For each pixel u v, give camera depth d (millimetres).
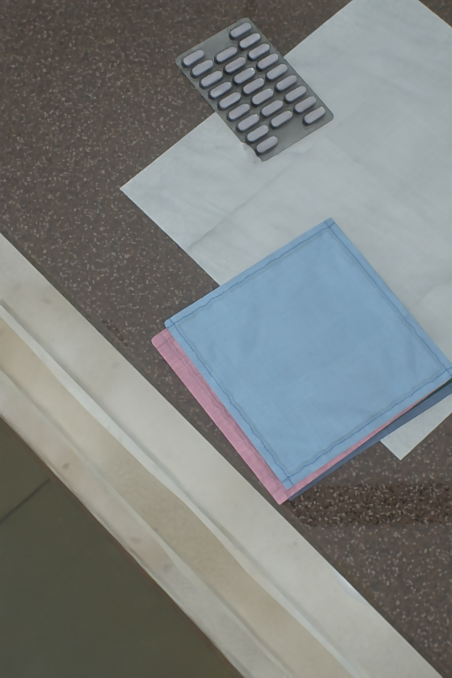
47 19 1111
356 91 1084
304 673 1445
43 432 1819
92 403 1290
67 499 1875
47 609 1811
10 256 1345
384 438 963
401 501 945
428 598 917
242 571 1490
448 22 1115
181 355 985
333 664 1449
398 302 1003
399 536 934
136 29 1108
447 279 1016
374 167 1052
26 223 1032
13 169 1052
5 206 1038
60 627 1802
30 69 1091
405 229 1031
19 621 1804
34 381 1580
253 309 998
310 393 972
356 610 1203
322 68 1094
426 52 1101
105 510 1775
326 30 1109
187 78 1089
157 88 1085
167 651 1790
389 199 1042
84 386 1289
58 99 1079
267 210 1039
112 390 1287
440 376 979
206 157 1057
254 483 958
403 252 1024
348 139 1065
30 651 1788
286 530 1232
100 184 1047
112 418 1276
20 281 1333
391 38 1107
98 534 1855
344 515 940
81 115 1073
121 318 1000
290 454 954
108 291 1009
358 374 978
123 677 1776
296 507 942
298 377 977
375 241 1027
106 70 1091
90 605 1814
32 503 1872
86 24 1110
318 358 982
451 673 897
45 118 1072
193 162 1056
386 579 922
